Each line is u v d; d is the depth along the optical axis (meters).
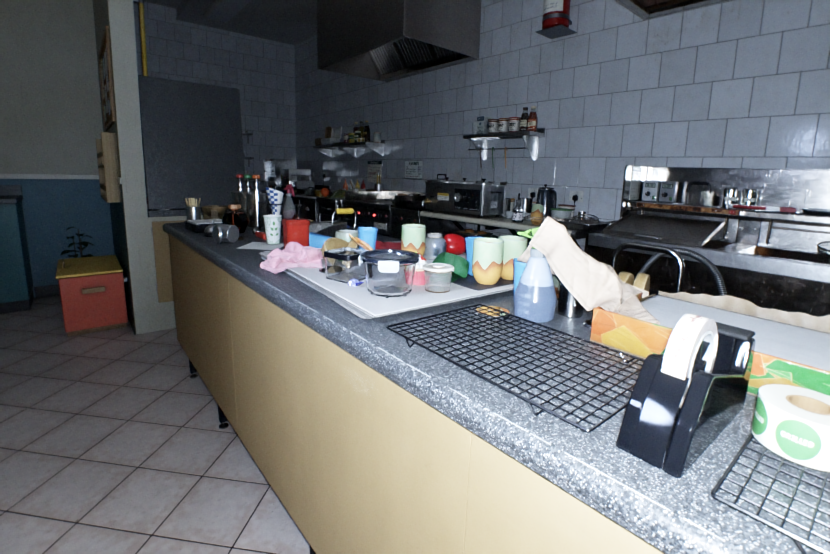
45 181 3.850
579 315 0.933
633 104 2.742
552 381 0.633
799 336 0.705
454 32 3.474
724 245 2.167
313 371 1.003
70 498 1.541
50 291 3.991
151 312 3.186
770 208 2.039
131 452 1.820
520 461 0.507
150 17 5.209
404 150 4.641
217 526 1.457
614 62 2.809
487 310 0.922
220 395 1.772
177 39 5.444
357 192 4.638
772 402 0.452
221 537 1.413
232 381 1.593
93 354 2.770
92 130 4.025
